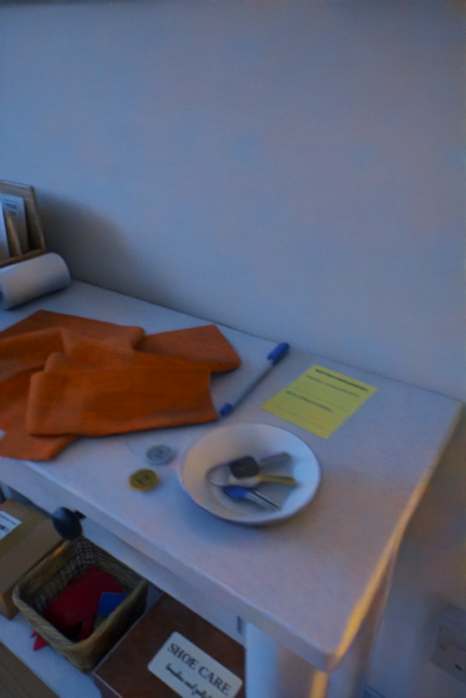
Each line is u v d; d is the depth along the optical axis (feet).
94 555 3.291
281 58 1.612
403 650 2.436
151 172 2.106
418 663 2.413
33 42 2.184
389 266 1.687
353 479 1.359
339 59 1.516
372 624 2.012
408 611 2.309
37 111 2.345
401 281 1.685
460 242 1.532
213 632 2.731
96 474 1.380
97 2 1.919
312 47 1.546
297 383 1.756
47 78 2.224
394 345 1.796
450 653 2.119
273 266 1.951
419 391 1.714
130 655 2.634
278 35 1.589
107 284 2.577
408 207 1.575
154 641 2.693
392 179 1.568
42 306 2.310
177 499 1.300
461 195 1.478
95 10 1.938
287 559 1.145
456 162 1.451
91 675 2.821
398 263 1.666
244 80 1.711
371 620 2.005
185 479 1.255
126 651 2.651
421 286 1.654
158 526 1.226
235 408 1.634
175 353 1.928
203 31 1.724
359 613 1.053
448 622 2.071
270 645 1.227
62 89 2.200
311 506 1.278
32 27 2.152
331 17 1.484
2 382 1.692
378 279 1.728
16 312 2.257
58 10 2.038
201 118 1.865
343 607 1.048
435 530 2.033
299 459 1.343
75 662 2.749
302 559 1.145
